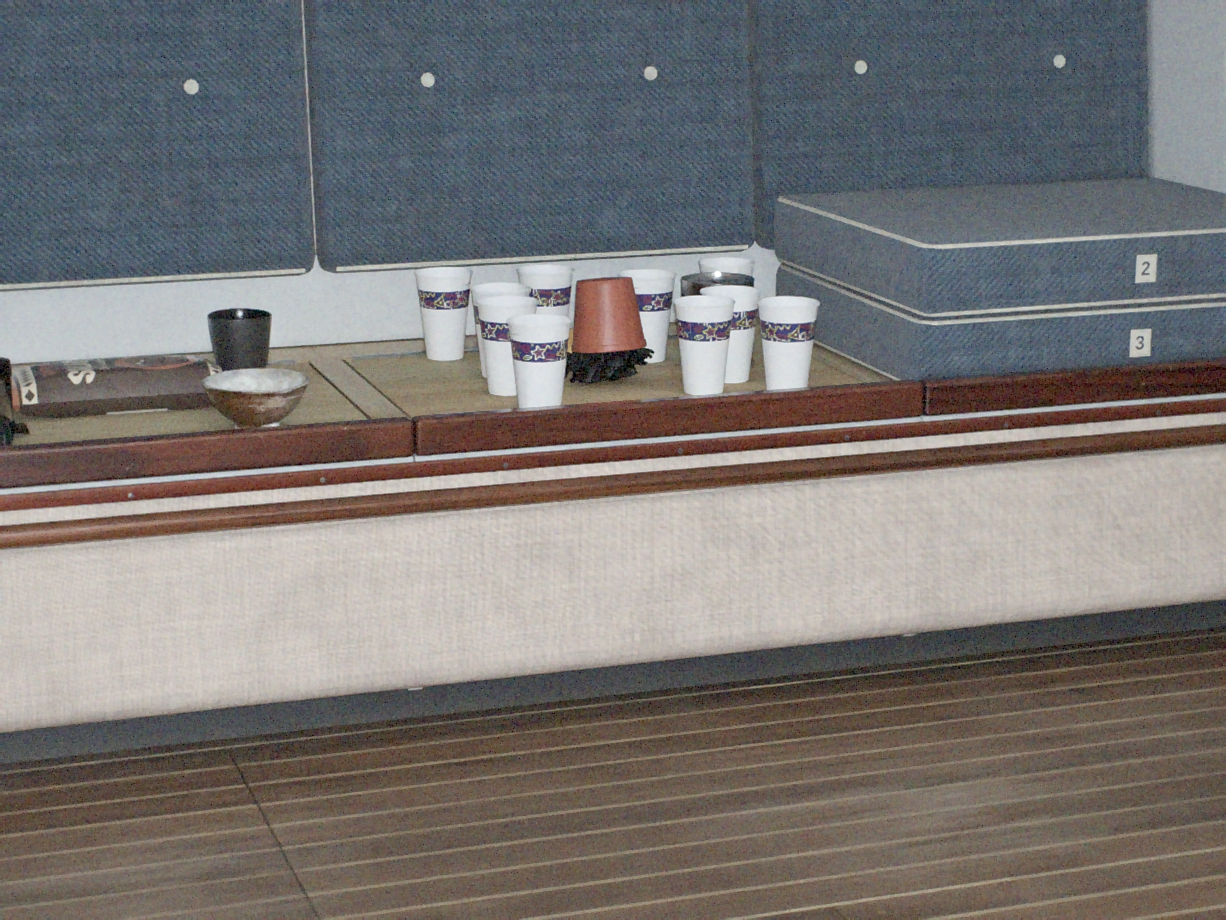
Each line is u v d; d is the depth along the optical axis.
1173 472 3.227
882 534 3.108
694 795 2.808
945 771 2.882
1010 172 3.728
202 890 2.552
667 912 2.500
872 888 2.558
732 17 3.559
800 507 3.062
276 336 3.473
